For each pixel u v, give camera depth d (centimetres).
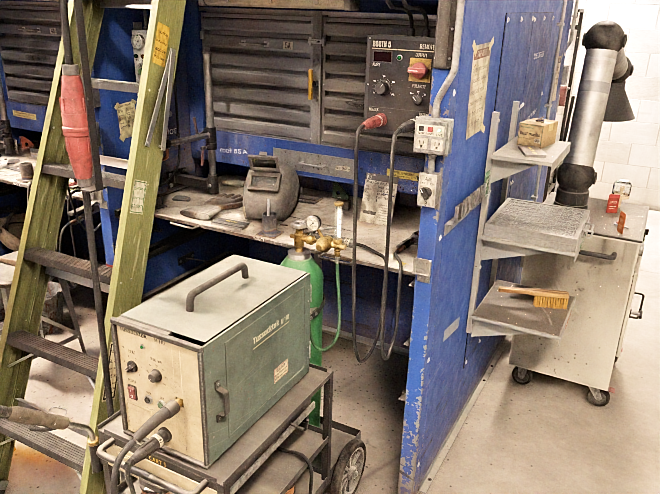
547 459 263.1
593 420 288.8
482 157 229.9
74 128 162.0
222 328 161.6
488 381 316.7
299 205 285.1
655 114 568.1
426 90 198.1
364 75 252.6
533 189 346.6
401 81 201.2
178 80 289.4
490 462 260.5
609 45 275.2
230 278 190.6
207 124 279.2
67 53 157.8
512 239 237.0
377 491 243.5
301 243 218.7
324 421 217.6
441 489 245.3
